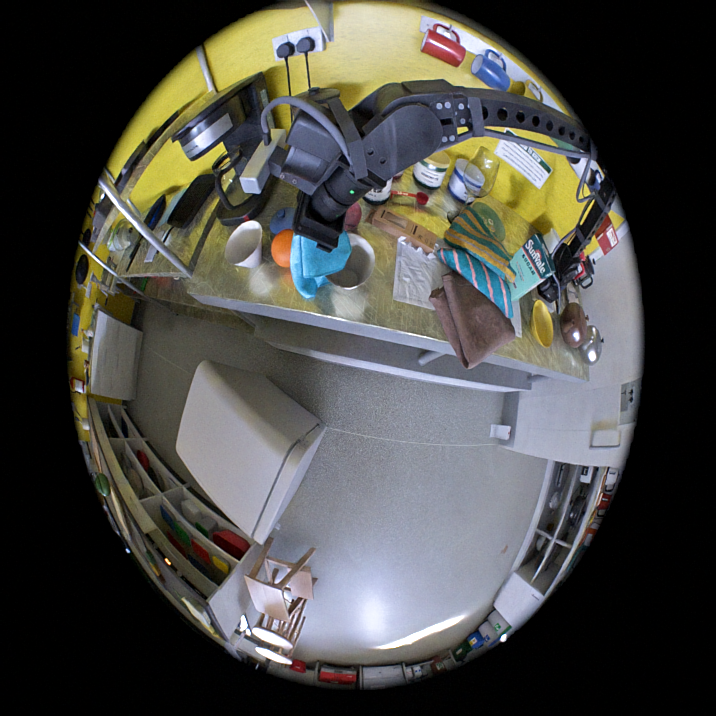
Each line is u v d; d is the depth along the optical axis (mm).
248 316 749
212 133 196
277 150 167
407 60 198
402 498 1109
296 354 1261
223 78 174
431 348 471
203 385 596
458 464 1148
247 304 436
